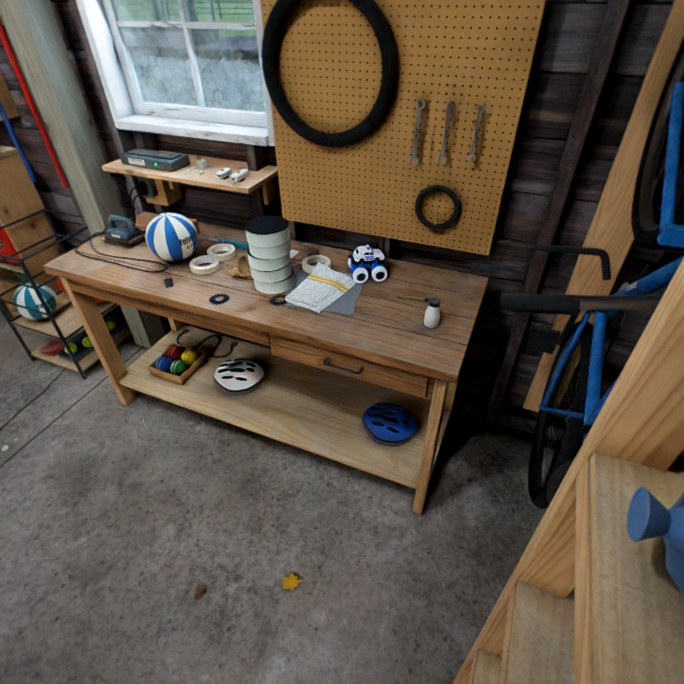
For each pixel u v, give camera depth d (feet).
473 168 5.053
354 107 5.168
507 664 2.412
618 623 1.359
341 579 5.685
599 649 1.308
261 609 5.422
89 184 7.080
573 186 5.093
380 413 6.565
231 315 5.216
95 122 7.313
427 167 5.250
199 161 6.301
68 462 7.121
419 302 5.383
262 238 5.060
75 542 6.096
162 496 6.631
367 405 7.229
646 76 3.987
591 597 1.471
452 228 5.580
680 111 2.960
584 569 1.565
